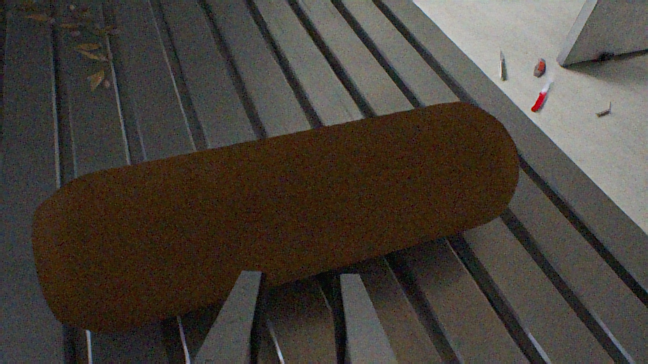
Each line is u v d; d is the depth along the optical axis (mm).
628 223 295
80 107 326
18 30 381
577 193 309
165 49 400
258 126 345
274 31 410
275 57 405
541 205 299
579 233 286
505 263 267
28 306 229
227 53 396
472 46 1944
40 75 345
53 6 431
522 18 2136
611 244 283
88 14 398
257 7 435
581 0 2302
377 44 410
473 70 394
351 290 153
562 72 1867
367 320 137
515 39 2008
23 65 352
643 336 244
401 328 236
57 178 283
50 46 370
